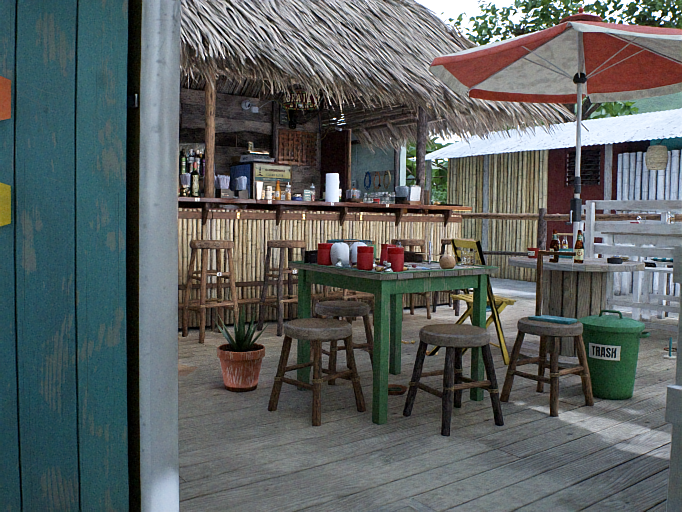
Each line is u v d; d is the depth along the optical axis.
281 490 2.244
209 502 2.134
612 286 5.861
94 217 1.524
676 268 1.346
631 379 3.448
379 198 7.729
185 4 4.547
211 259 5.484
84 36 1.487
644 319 6.240
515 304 7.411
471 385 2.939
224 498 2.168
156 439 0.488
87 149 1.506
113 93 1.536
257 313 5.766
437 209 6.984
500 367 4.210
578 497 2.206
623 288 8.494
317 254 3.400
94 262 1.529
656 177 8.428
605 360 3.429
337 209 6.281
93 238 1.525
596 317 3.553
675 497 1.372
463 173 11.389
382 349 2.977
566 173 9.683
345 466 2.478
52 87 1.451
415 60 5.805
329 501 2.171
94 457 1.549
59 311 1.485
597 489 2.273
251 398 3.392
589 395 3.319
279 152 8.393
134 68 1.633
